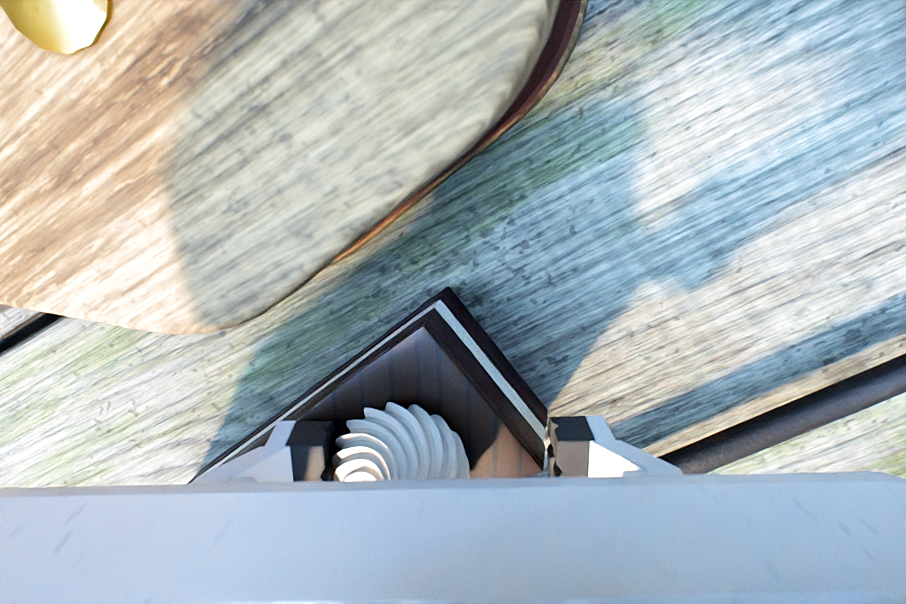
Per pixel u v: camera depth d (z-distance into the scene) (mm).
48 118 161
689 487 139
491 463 192
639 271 212
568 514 131
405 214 217
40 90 158
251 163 147
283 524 129
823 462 222
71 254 175
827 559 118
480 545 123
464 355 194
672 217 206
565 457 179
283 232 152
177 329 174
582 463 180
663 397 223
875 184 195
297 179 145
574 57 196
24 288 186
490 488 139
